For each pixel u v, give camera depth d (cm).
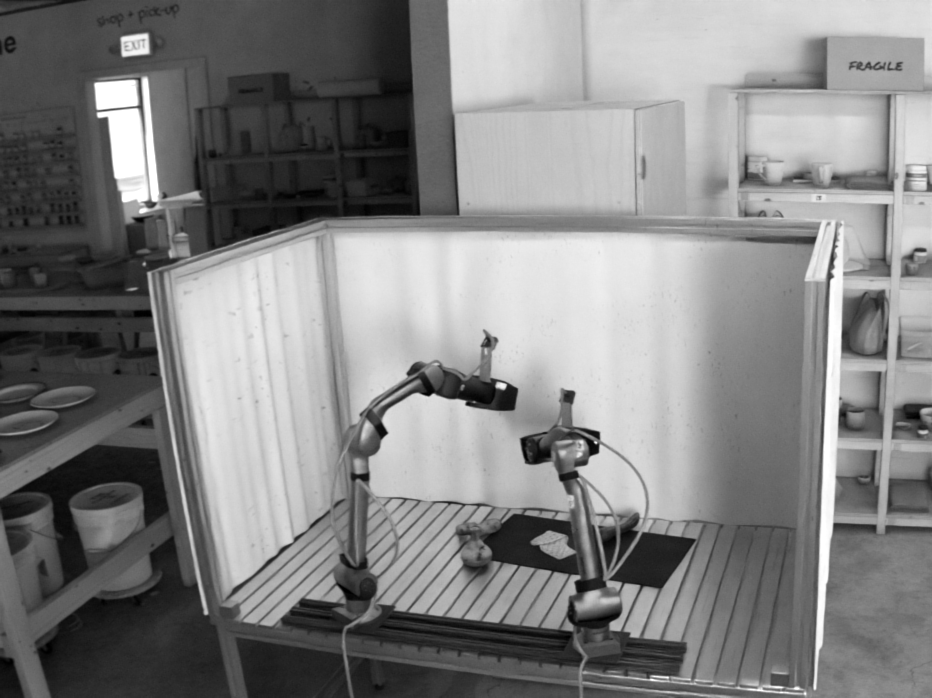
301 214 820.6
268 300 278.0
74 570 431.6
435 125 302.4
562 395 263.4
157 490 522.4
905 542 448.0
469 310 301.1
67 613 344.0
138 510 396.0
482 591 267.4
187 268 232.9
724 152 461.3
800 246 273.5
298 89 788.0
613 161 291.8
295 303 291.9
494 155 297.8
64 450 337.8
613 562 238.2
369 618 244.9
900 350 446.1
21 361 628.6
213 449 256.3
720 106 455.2
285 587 268.1
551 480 312.5
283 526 291.5
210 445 255.1
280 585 270.5
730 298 281.5
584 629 231.7
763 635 241.5
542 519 308.0
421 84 299.2
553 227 282.0
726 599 259.0
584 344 295.6
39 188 861.7
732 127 414.8
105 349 633.6
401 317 306.9
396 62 766.7
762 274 278.2
